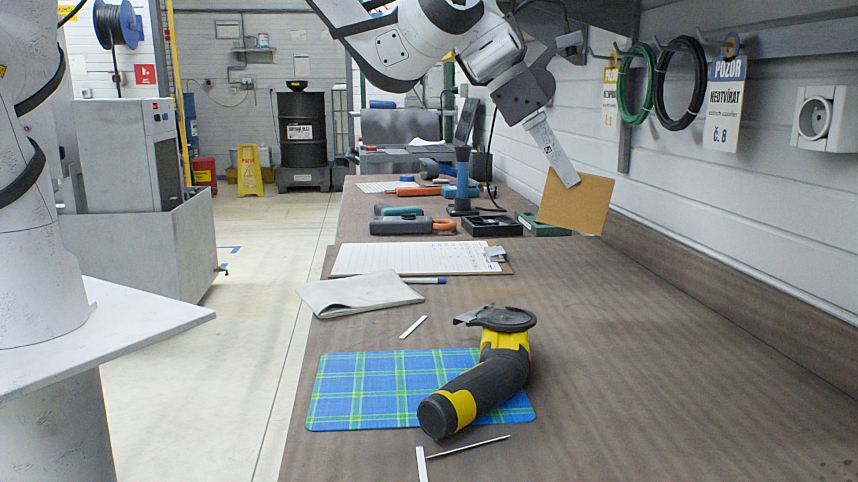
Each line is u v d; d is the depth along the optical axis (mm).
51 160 2782
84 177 2836
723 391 631
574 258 1123
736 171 823
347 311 857
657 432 558
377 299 893
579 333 783
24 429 749
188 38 7746
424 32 749
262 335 3033
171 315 827
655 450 530
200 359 2770
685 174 950
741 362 697
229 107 8011
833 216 653
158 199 2896
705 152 892
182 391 2478
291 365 2701
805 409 595
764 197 764
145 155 2839
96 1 4071
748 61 786
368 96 4672
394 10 757
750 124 790
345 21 799
